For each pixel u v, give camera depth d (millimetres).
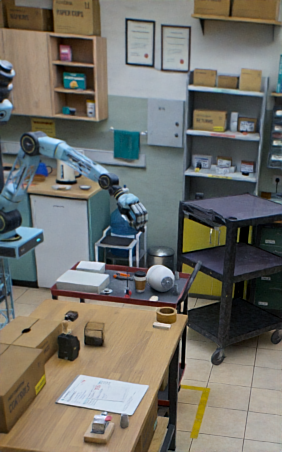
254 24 4450
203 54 4588
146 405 2175
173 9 4464
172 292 3217
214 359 4125
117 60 4678
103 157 5017
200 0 4180
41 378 2195
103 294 3119
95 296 3044
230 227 3683
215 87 4510
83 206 4695
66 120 4944
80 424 2038
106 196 5087
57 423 2032
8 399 1927
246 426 3523
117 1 4481
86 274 3222
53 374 2320
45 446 1915
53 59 4511
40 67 4489
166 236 5332
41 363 2179
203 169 4872
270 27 4448
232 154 4896
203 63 4618
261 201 4216
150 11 4488
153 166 5045
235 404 3730
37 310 2836
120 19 4537
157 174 5074
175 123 4783
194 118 4577
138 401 2182
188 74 4412
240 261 4173
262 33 4473
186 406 3666
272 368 4190
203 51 4578
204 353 4311
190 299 5196
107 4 4498
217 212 3756
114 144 4905
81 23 4344
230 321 4383
